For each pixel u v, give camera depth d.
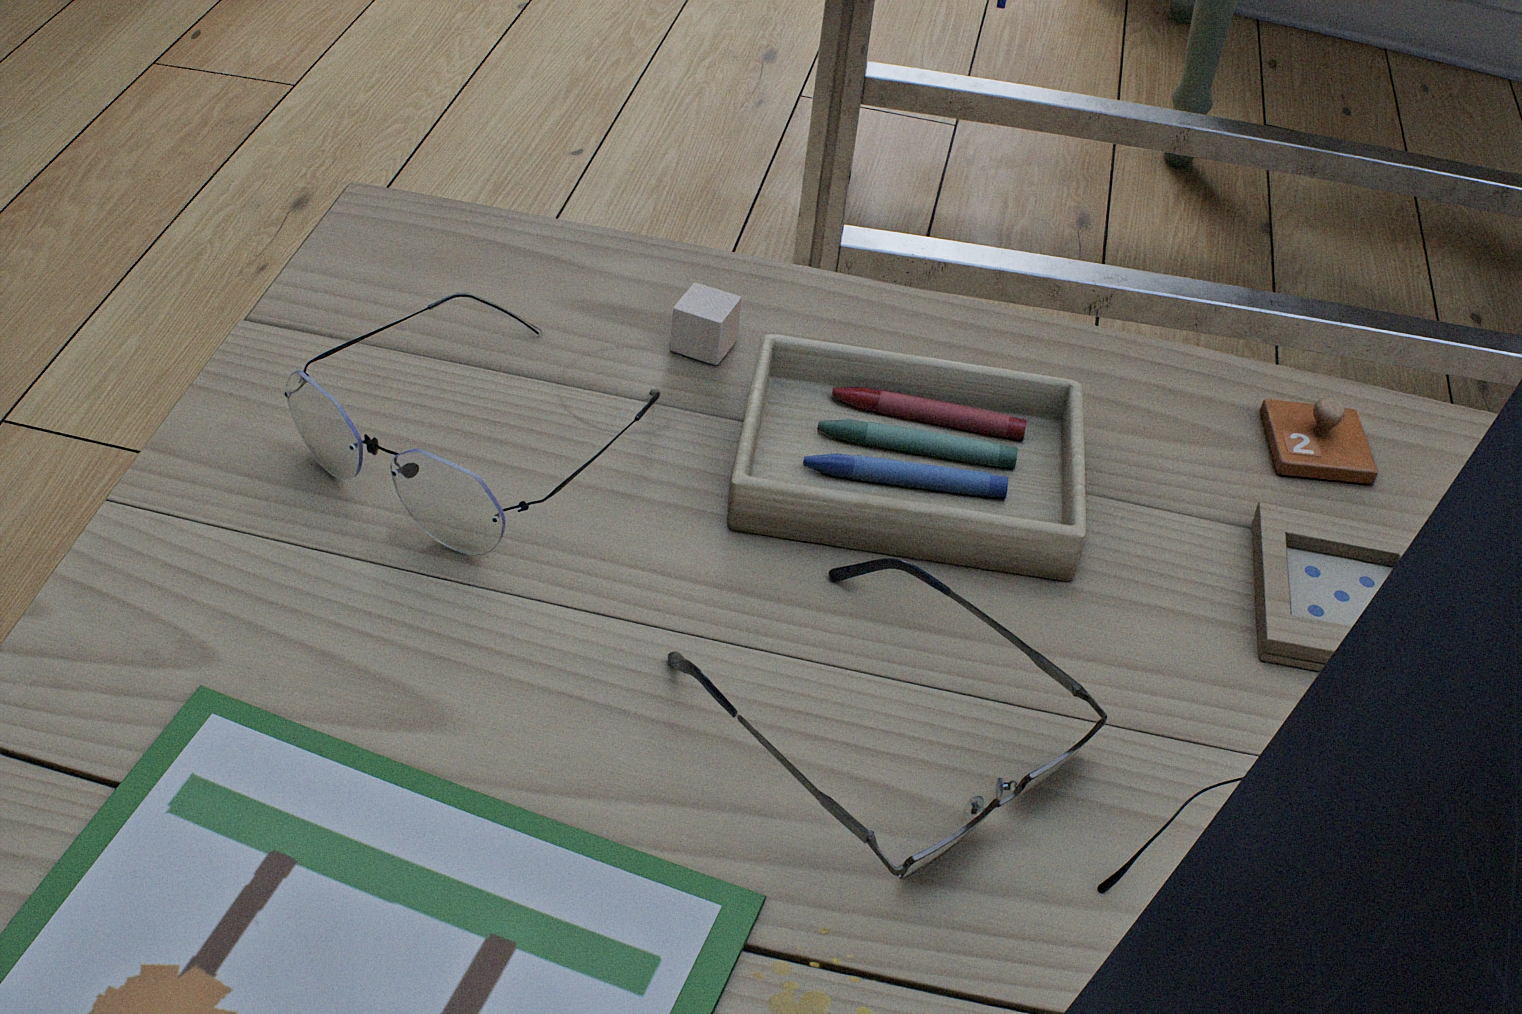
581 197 1.913
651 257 0.922
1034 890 0.634
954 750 0.682
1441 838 0.147
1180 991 0.196
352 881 0.606
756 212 1.919
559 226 0.938
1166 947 0.207
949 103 1.895
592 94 2.091
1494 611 0.152
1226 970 0.185
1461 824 0.144
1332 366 1.800
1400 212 2.067
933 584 0.720
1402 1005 0.142
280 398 0.809
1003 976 0.604
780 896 0.623
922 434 0.804
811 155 1.570
